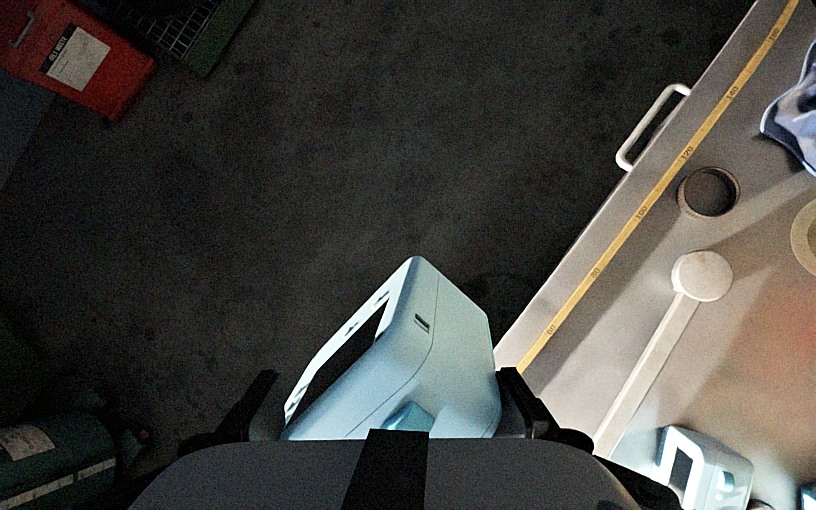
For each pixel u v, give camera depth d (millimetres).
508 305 1390
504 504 72
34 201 1961
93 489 1490
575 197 1357
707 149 478
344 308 1534
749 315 458
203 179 1722
